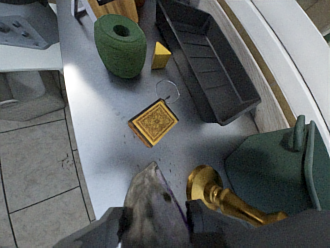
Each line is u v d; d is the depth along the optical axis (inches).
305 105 8.76
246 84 10.99
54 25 10.48
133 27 5.04
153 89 7.49
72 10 6.18
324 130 8.00
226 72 12.37
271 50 9.99
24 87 27.69
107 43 4.31
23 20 8.25
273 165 4.94
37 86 29.17
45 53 10.70
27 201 21.77
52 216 22.82
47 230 21.56
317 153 6.72
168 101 7.71
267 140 7.63
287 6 9.64
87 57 6.21
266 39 10.07
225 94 10.98
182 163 6.67
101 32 4.17
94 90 5.82
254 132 11.43
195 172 6.59
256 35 10.73
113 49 4.48
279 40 11.52
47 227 21.75
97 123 5.39
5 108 18.31
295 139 4.78
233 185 7.49
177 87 8.52
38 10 8.61
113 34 4.43
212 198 5.50
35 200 22.47
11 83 26.56
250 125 11.50
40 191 23.39
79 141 4.84
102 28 4.20
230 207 4.38
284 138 6.63
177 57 8.62
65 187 25.72
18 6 7.48
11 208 20.12
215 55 12.77
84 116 5.24
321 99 9.38
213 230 2.11
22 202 21.32
